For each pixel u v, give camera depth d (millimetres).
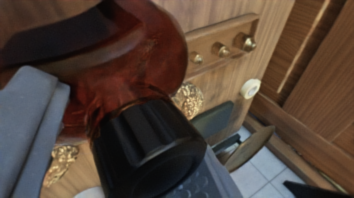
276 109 639
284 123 631
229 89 477
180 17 269
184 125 52
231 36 343
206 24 303
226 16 316
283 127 640
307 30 476
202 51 326
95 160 50
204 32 286
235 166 496
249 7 333
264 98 667
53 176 280
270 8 366
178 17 267
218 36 324
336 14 422
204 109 471
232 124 638
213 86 428
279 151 640
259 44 424
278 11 386
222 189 57
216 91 449
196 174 63
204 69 349
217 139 649
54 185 344
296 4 477
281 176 612
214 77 408
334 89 467
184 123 53
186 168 55
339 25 414
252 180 600
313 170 630
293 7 486
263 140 488
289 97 582
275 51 572
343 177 525
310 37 483
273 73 605
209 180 59
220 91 459
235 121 636
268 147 678
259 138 463
